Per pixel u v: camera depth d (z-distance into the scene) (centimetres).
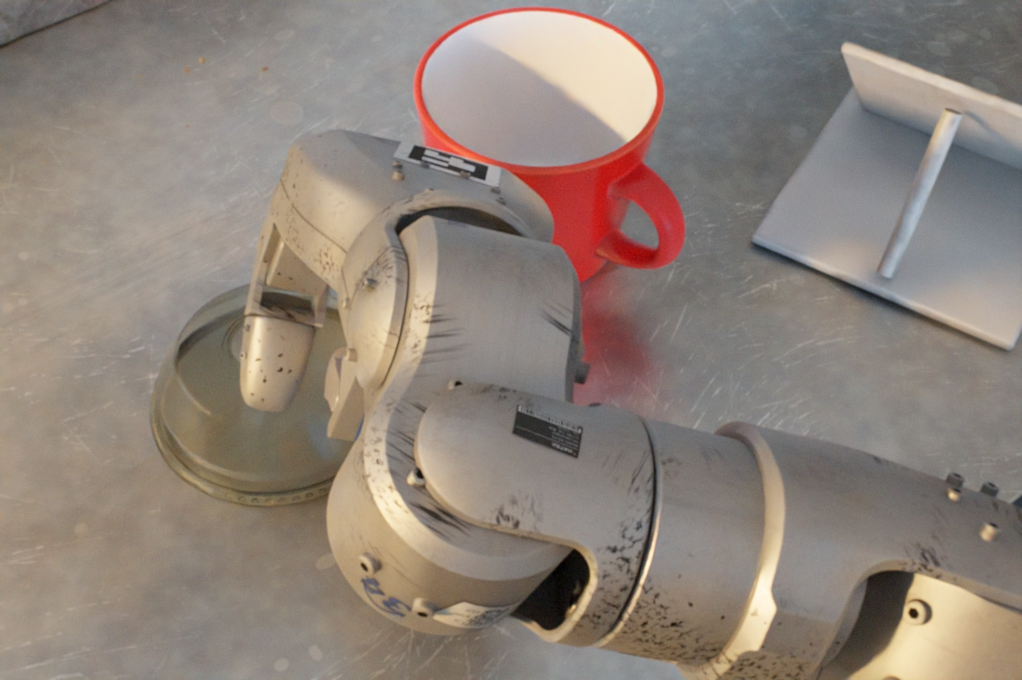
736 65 70.9
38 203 63.8
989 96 55.8
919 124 65.5
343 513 33.6
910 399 57.8
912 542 33.8
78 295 60.4
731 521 33.3
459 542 31.5
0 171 65.0
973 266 61.7
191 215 63.5
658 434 34.3
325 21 72.4
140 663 49.7
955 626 33.9
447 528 31.5
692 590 33.0
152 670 49.6
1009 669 33.7
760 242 62.6
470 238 35.3
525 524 31.8
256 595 51.5
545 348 34.6
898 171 65.4
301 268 48.2
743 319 60.4
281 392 49.5
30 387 57.2
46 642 50.2
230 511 53.7
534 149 64.2
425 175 42.7
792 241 62.4
